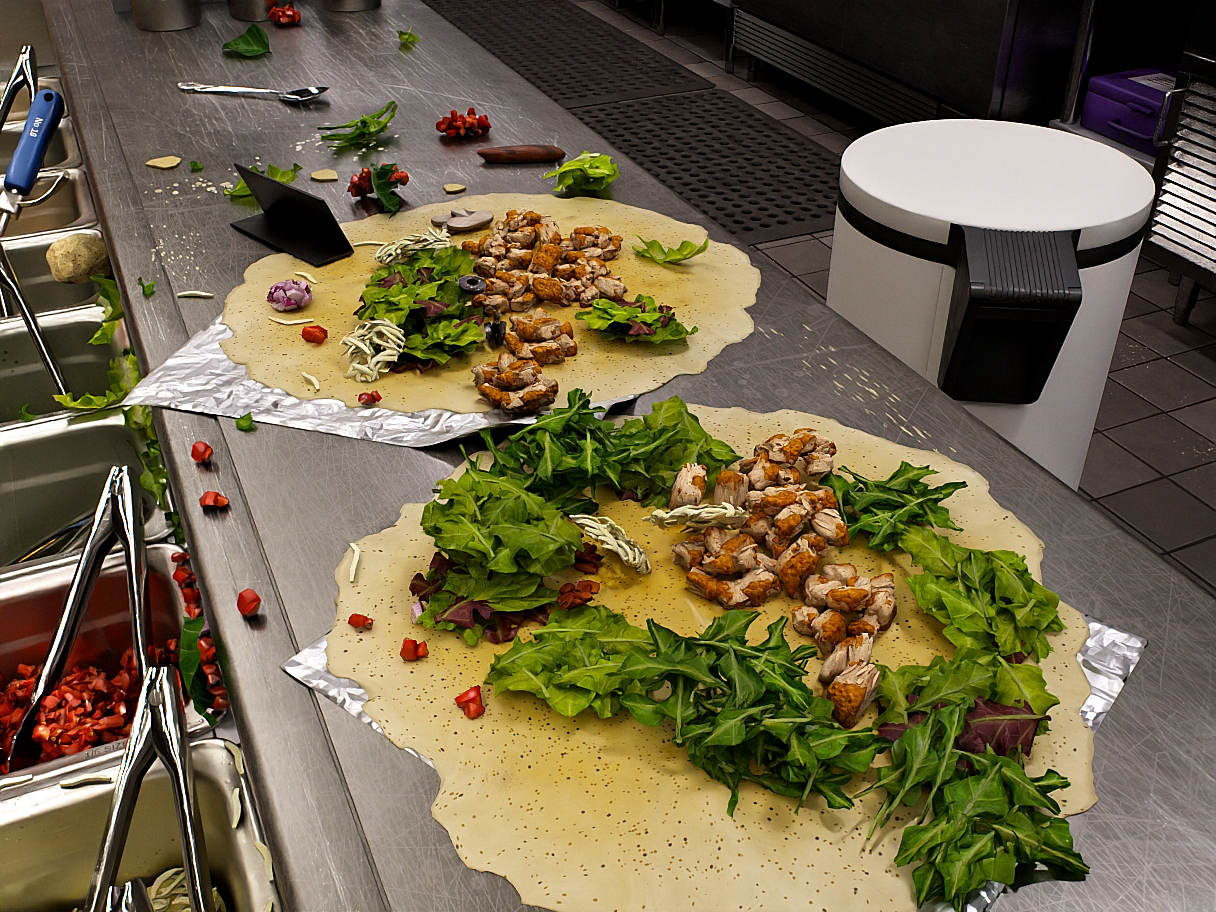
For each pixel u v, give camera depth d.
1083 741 0.452
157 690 0.536
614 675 0.450
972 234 1.238
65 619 0.640
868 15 3.208
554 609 0.512
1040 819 0.413
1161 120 2.284
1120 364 2.396
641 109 3.672
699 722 0.449
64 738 0.600
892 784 0.417
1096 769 0.442
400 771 0.441
